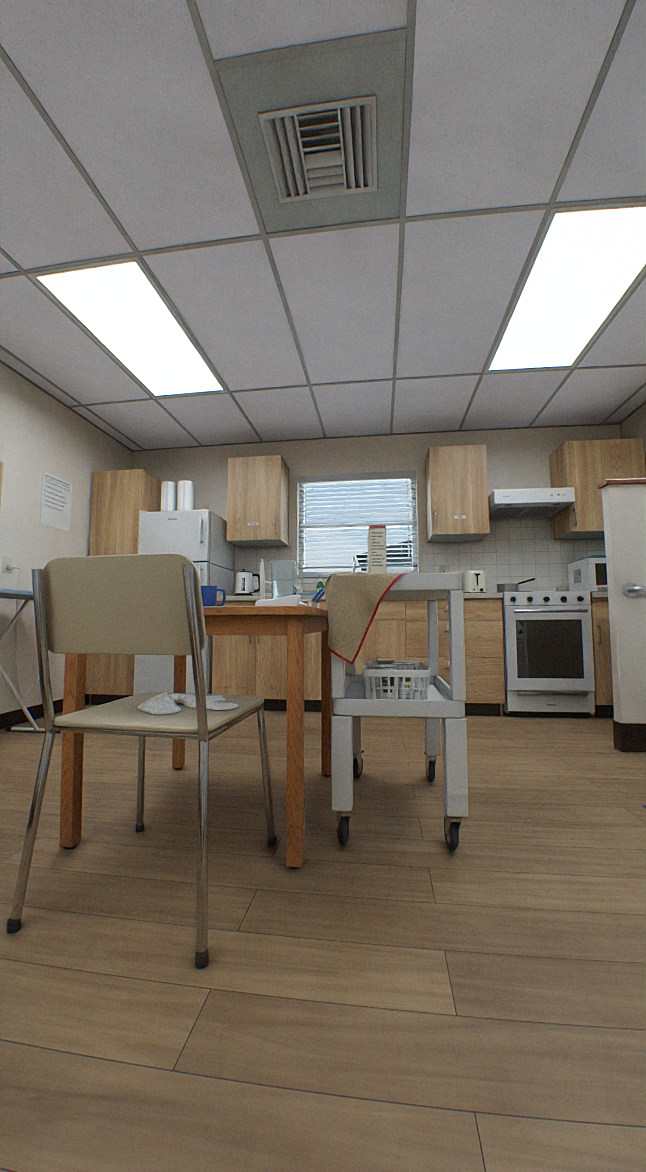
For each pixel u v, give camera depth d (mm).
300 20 1106
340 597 1277
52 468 3132
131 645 946
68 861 1186
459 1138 527
